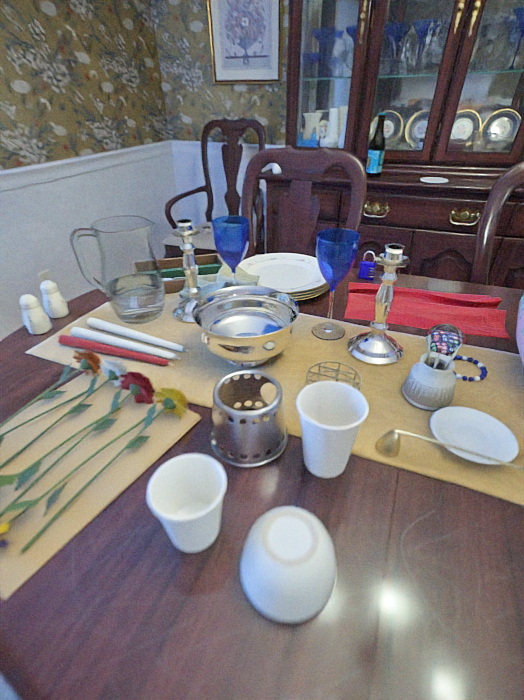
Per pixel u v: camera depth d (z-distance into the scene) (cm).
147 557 43.8
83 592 41.0
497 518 47.5
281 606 37.3
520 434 58.4
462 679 35.0
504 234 172.6
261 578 37.5
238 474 52.9
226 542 45.1
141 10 224.8
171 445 56.9
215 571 42.5
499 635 37.7
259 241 222.3
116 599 40.4
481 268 102.8
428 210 177.5
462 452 53.8
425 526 46.6
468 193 169.5
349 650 36.6
